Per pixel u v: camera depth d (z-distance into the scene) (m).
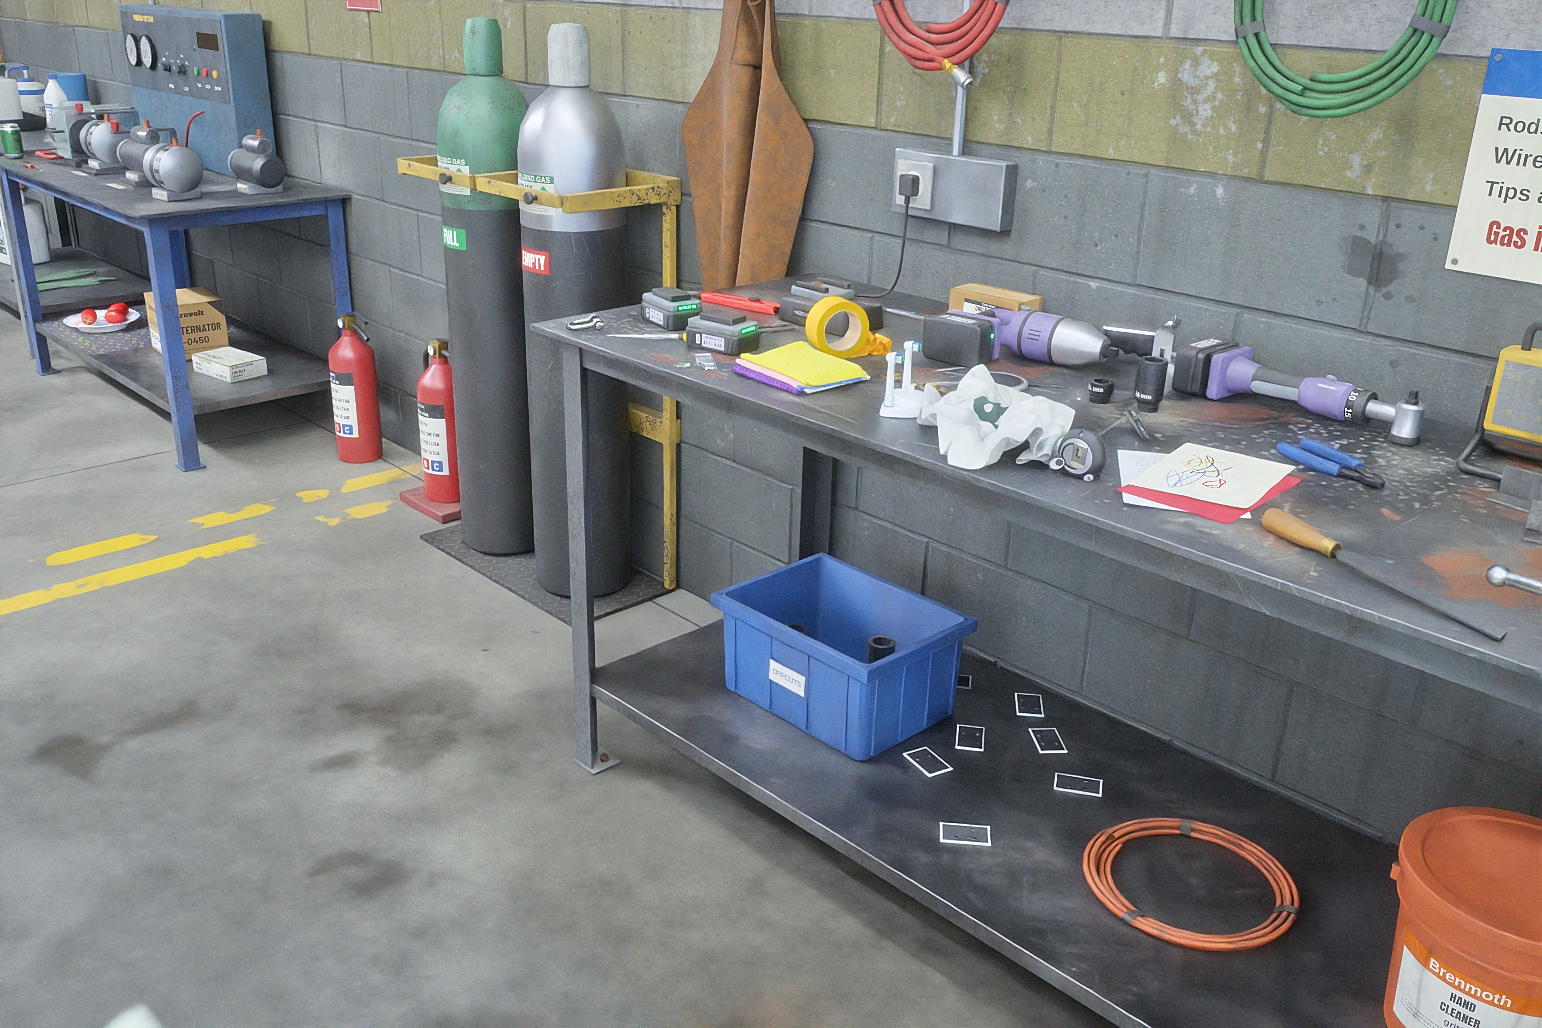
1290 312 2.099
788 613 2.672
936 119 2.505
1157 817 2.230
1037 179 2.378
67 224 6.285
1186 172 2.172
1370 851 2.155
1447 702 2.069
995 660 2.737
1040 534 2.569
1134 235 2.266
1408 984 1.721
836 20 2.626
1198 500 1.639
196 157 4.034
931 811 2.232
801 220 2.830
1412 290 1.955
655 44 3.022
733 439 3.170
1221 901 2.030
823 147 2.729
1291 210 2.057
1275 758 2.318
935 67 2.364
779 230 2.780
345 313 4.379
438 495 3.883
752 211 2.764
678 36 2.960
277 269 4.773
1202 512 1.603
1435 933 1.652
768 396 1.999
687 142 2.922
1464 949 1.624
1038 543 2.577
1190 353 2.031
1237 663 2.327
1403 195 1.932
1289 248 2.074
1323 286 2.050
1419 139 1.896
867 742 2.350
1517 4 1.764
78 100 5.576
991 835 2.174
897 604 2.571
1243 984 1.863
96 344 4.747
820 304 2.179
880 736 2.372
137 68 4.843
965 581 2.741
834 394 2.017
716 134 2.880
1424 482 1.725
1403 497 1.672
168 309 3.981
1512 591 1.419
